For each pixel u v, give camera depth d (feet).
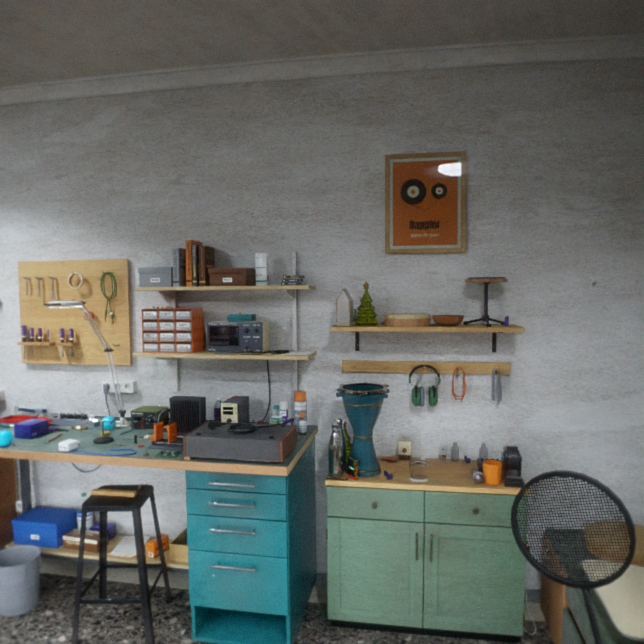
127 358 9.732
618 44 7.970
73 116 9.742
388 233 8.813
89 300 9.796
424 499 7.753
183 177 9.442
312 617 8.489
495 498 7.512
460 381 8.828
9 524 10.151
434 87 8.615
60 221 9.913
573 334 8.476
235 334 8.837
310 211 9.088
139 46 8.231
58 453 7.634
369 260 8.966
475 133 8.549
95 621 8.342
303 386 9.293
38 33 7.703
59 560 10.272
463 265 8.708
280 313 9.286
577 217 8.360
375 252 8.941
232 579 7.370
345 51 8.516
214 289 8.725
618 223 8.260
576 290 8.429
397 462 8.714
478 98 8.508
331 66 8.783
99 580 8.778
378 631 8.114
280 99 9.060
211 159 9.334
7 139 10.010
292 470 7.482
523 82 8.374
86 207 9.803
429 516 7.689
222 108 9.245
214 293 9.471
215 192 9.357
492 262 8.626
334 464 7.935
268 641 7.509
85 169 9.762
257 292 9.334
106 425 8.866
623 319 8.332
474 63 8.447
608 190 8.256
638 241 8.224
